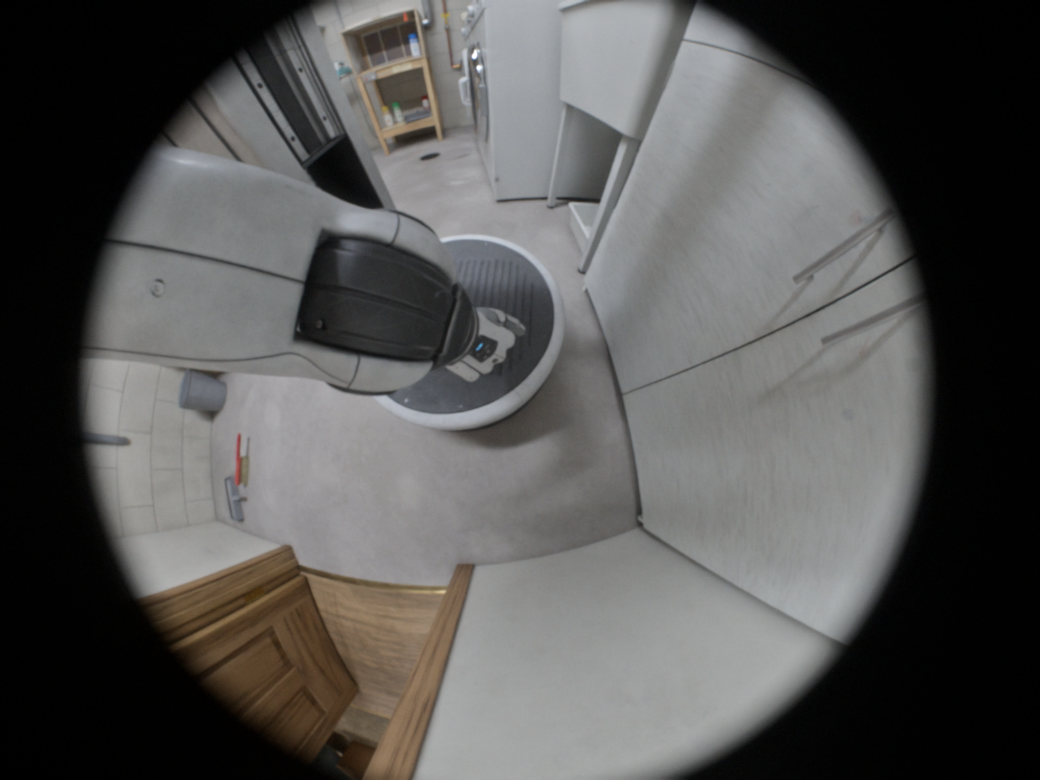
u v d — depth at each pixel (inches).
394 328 2.47
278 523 20.81
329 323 2.02
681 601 8.44
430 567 20.79
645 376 18.22
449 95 37.52
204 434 21.89
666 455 16.01
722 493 9.52
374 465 23.81
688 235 9.30
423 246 2.38
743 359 7.92
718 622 5.10
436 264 2.72
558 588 14.94
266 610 9.29
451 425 15.05
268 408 25.49
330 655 13.04
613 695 3.71
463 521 22.38
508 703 4.37
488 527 22.21
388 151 44.90
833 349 2.78
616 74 5.74
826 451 3.10
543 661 7.27
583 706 3.53
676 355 13.66
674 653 4.78
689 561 12.08
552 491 23.19
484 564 21.03
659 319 14.77
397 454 24.19
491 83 12.55
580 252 31.24
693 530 11.82
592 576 15.46
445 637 9.57
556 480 23.48
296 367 2.12
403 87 29.70
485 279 17.74
